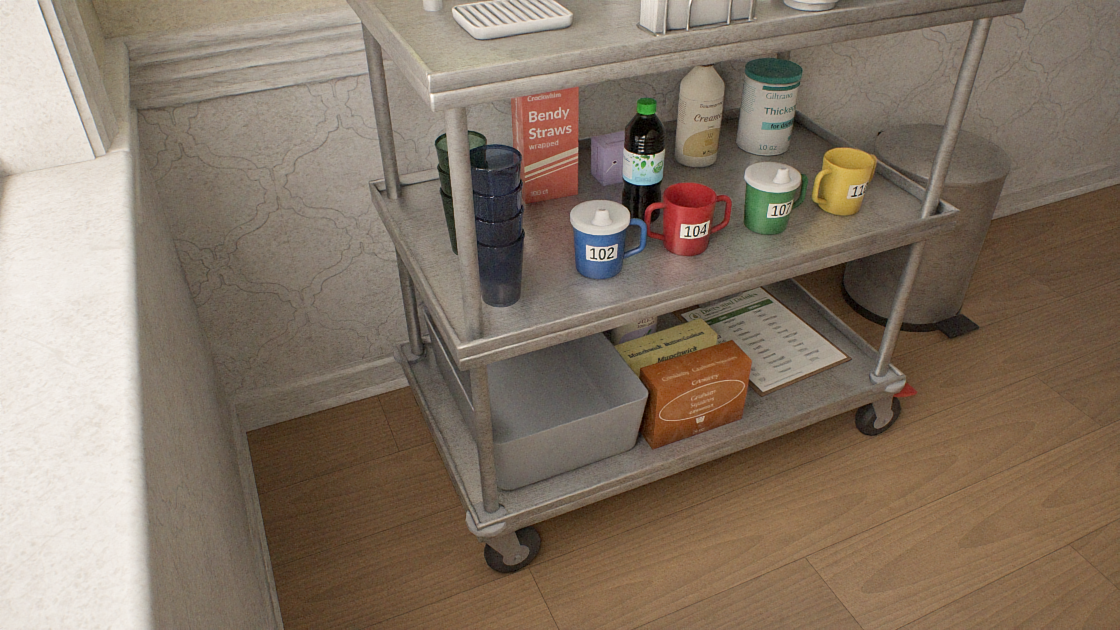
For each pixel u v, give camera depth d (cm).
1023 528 147.6
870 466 160.1
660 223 133.4
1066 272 213.4
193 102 129.0
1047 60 208.3
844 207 133.9
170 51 123.0
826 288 208.0
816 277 212.0
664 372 137.6
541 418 148.6
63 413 54.9
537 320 113.0
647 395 134.7
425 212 136.7
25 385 57.2
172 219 138.9
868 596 136.9
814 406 148.1
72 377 57.8
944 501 152.9
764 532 147.7
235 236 145.4
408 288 151.8
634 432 139.2
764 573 140.8
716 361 139.8
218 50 125.6
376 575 140.9
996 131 215.7
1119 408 172.3
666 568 141.8
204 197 139.1
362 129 144.0
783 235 130.3
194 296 148.5
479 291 104.8
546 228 132.4
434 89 84.4
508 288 119.1
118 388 56.9
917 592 137.3
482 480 125.9
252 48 127.6
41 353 60.0
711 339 150.7
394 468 160.5
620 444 139.7
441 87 84.6
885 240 128.9
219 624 82.4
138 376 58.8
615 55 90.8
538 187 137.6
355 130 143.6
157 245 116.5
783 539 146.4
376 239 157.5
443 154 153.3
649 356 145.7
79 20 83.0
